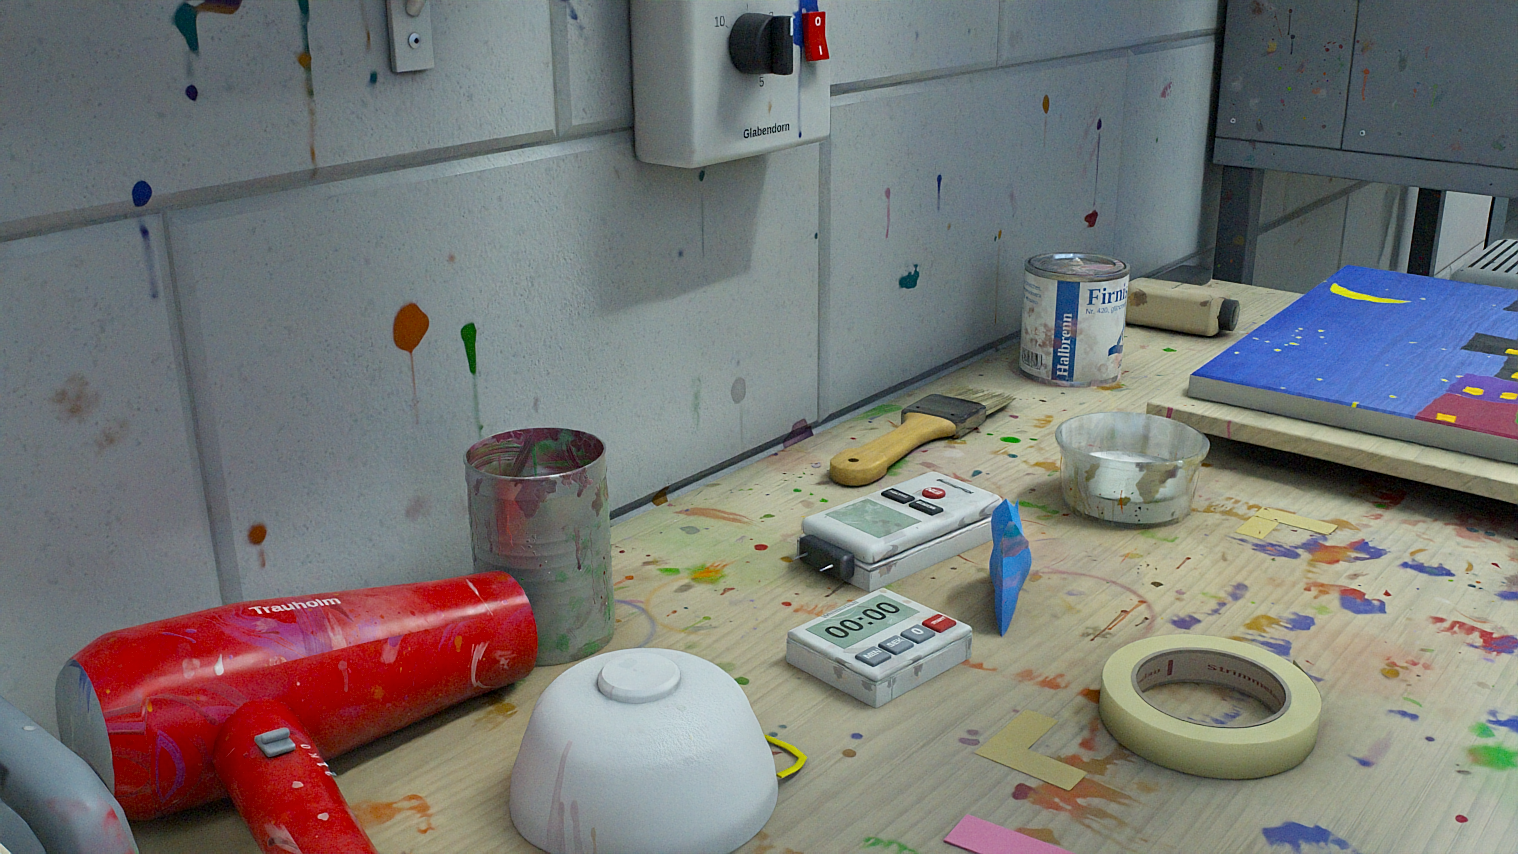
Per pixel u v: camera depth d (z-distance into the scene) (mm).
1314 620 776
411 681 647
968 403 1076
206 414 670
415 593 671
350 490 744
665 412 931
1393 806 612
